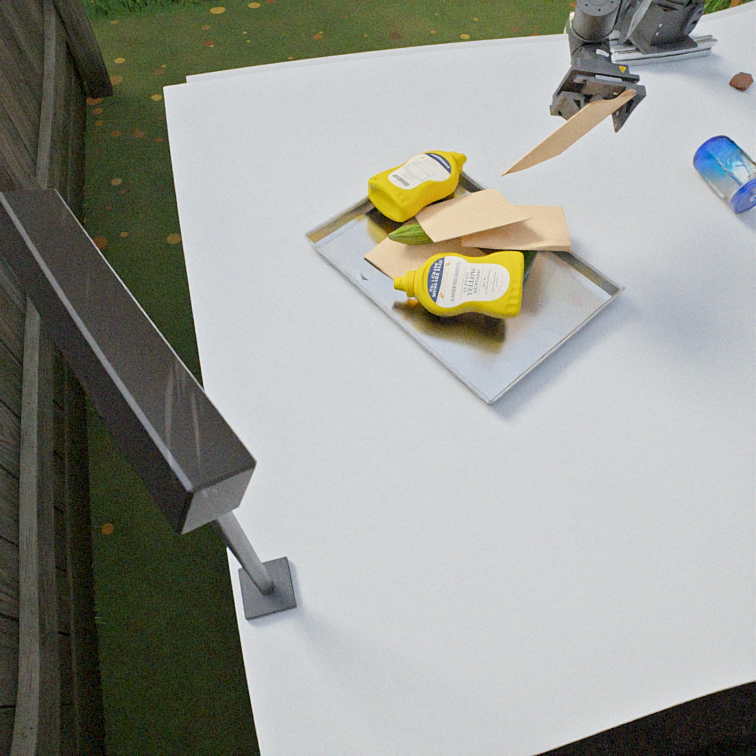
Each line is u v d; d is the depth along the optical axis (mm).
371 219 984
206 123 1106
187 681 1345
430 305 843
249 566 532
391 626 656
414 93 1172
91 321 204
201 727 1295
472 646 647
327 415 791
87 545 1482
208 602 1440
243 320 870
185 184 1017
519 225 908
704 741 1325
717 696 1372
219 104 1138
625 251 963
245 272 918
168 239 2059
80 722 1184
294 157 1061
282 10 2899
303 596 670
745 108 1193
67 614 1270
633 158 1091
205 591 1453
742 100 1207
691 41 1255
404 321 876
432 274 840
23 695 983
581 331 876
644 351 860
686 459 771
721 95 1215
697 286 930
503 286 813
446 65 1229
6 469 1150
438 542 706
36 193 244
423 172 948
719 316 899
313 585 677
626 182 1053
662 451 777
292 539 703
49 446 1299
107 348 198
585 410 806
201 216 978
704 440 787
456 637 652
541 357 846
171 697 1326
